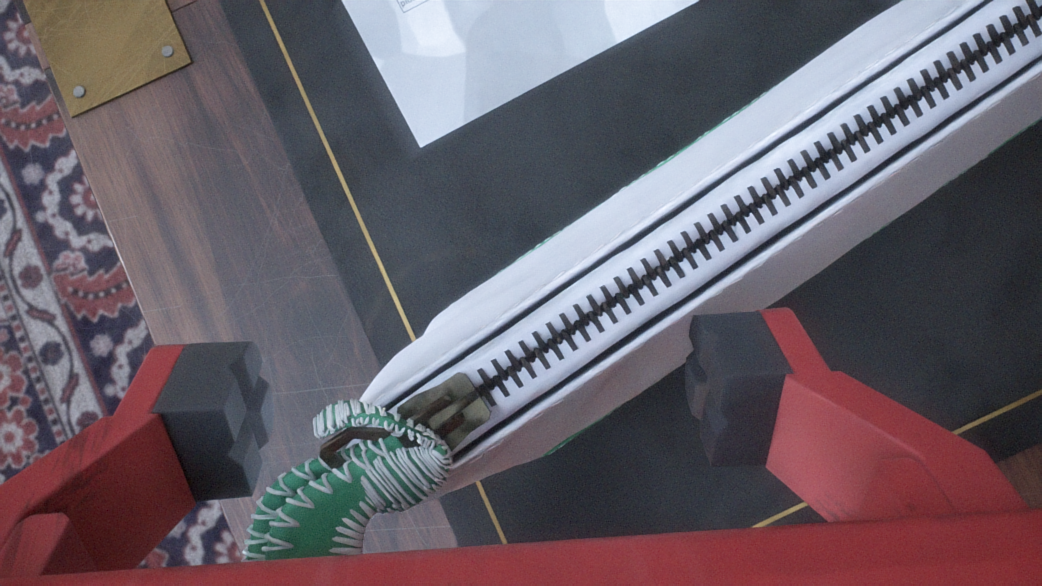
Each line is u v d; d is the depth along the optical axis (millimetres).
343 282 286
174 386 104
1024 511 72
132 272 289
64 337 1093
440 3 294
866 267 280
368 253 286
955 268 279
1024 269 278
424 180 288
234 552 1056
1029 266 278
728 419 106
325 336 284
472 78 291
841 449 97
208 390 103
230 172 292
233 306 287
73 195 1114
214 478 107
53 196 1115
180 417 100
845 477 98
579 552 70
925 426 91
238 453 107
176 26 297
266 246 289
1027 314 277
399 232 287
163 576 69
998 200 281
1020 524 70
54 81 298
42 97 1130
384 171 289
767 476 274
